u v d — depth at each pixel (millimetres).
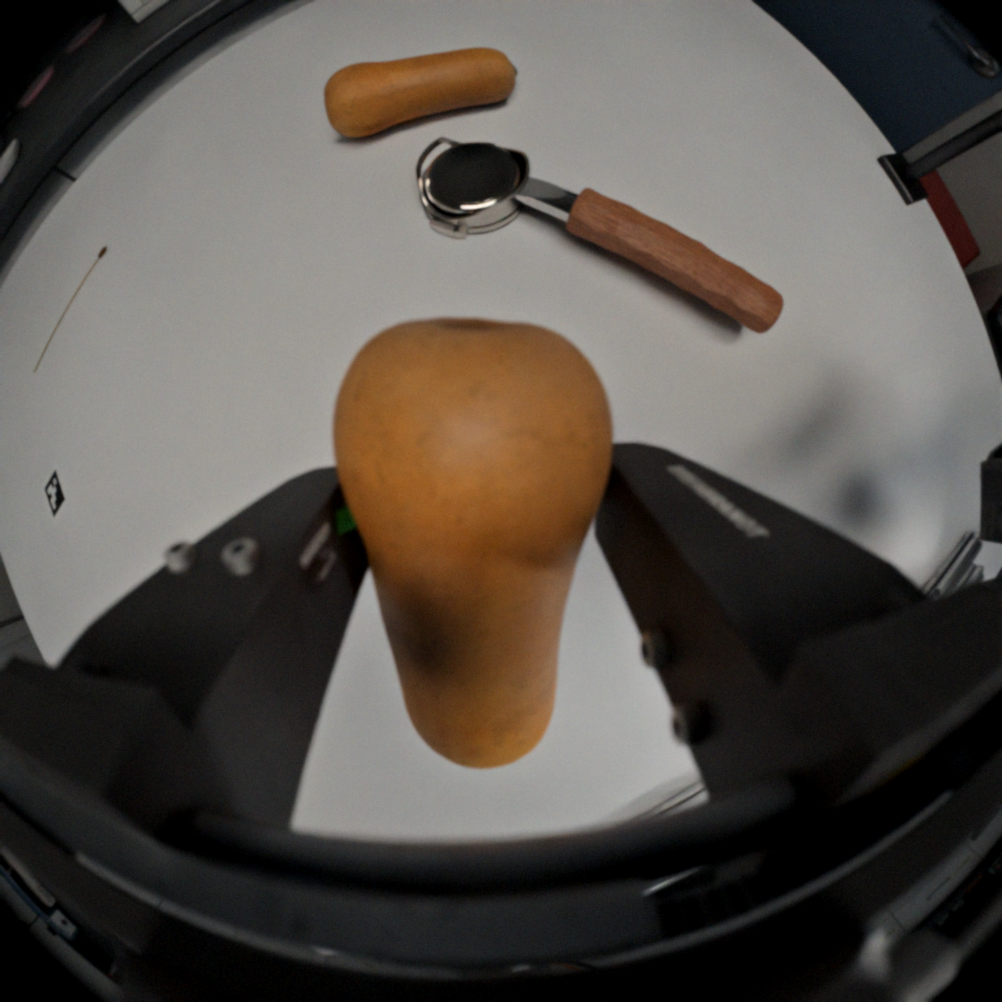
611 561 91
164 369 226
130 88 165
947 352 250
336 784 259
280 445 236
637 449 91
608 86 219
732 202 232
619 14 208
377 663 251
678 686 55
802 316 242
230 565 53
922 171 195
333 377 234
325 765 257
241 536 64
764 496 68
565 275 234
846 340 245
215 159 210
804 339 243
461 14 204
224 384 230
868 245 238
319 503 74
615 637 256
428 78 174
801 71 217
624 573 82
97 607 239
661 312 238
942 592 249
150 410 228
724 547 55
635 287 236
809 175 231
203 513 237
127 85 157
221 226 218
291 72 204
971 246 515
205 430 232
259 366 231
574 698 258
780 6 420
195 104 199
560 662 255
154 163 204
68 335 215
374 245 227
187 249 218
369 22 200
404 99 183
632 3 206
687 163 228
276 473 237
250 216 219
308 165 217
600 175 228
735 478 250
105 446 228
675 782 271
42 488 226
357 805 262
